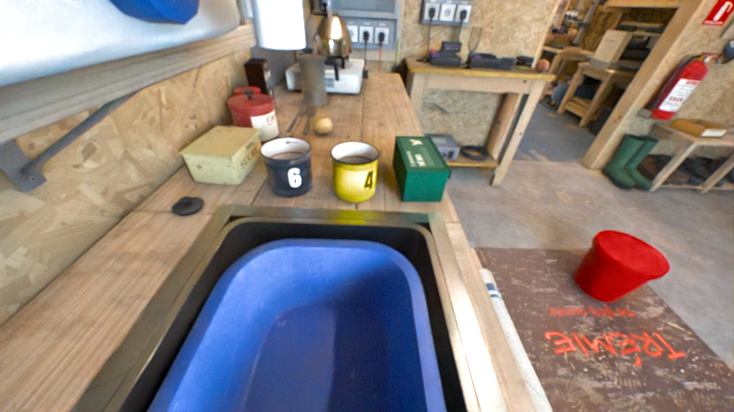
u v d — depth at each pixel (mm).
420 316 312
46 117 87
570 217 1832
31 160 292
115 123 389
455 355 266
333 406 335
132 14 75
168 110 492
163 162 485
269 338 397
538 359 1068
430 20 1616
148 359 249
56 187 317
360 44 1677
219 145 474
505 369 260
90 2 66
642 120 2126
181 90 525
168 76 141
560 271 1440
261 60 728
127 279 317
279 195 458
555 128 3241
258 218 413
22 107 81
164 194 452
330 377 360
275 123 606
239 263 360
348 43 958
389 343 387
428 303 365
